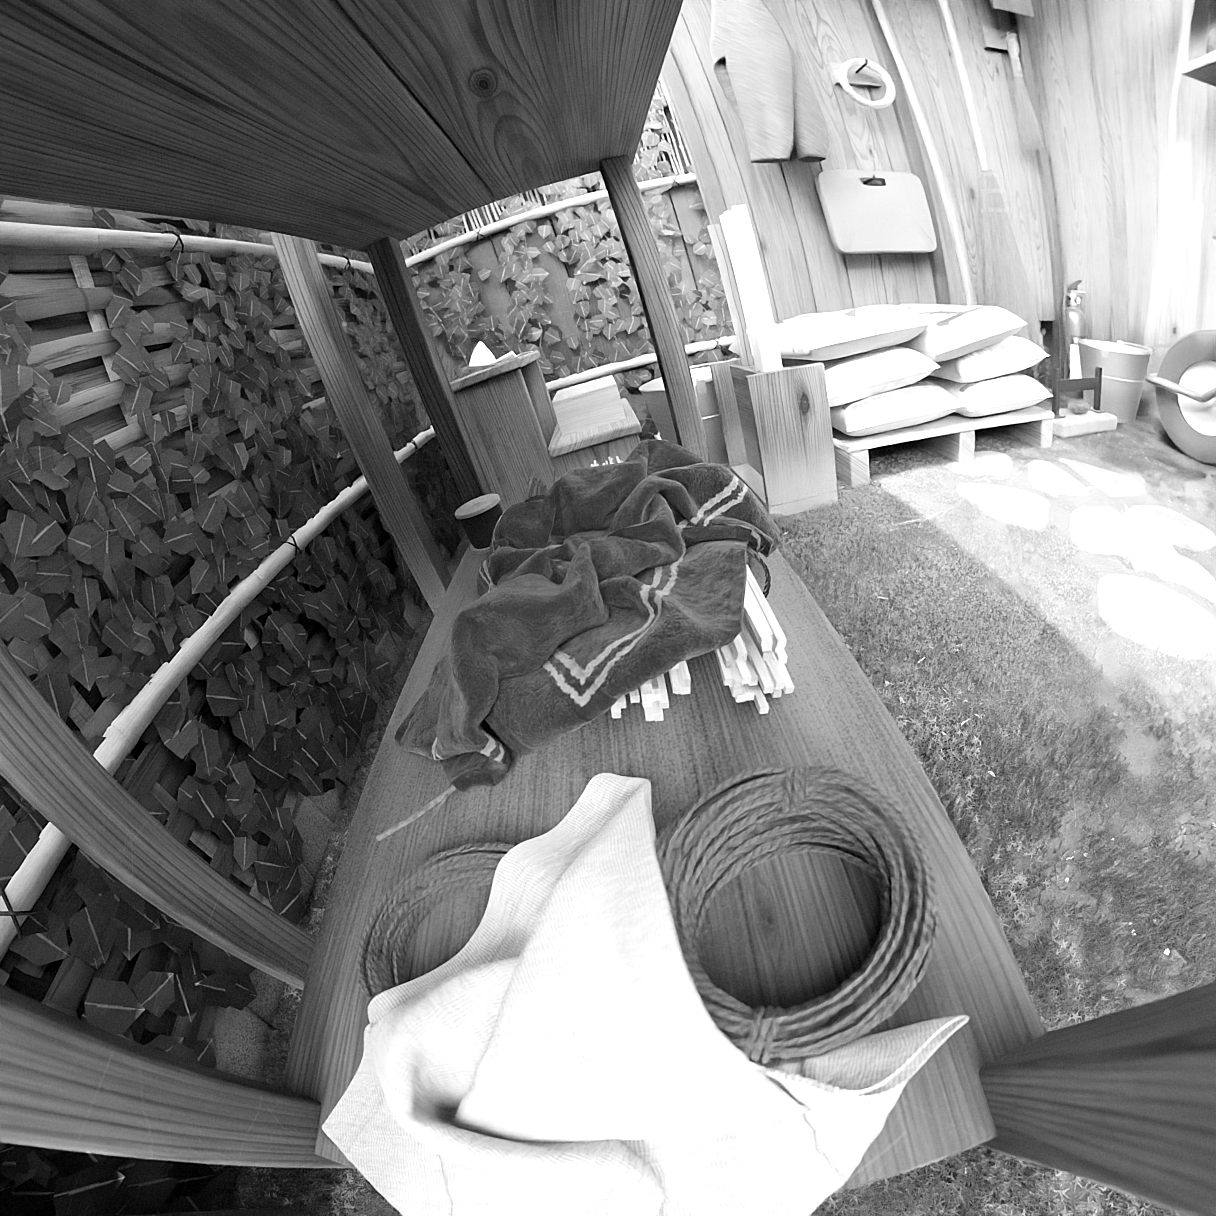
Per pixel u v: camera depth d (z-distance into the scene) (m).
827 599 0.678
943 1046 0.116
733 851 0.225
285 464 0.636
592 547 0.338
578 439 1.031
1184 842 0.189
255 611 0.529
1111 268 0.762
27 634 0.204
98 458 0.291
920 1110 0.096
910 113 0.761
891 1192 0.116
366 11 0.109
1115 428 0.849
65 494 0.252
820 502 0.918
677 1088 0.128
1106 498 0.632
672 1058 0.135
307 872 0.485
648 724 0.351
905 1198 0.108
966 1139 0.075
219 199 0.226
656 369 1.355
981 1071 0.096
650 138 0.935
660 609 0.314
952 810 0.354
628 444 1.047
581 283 1.215
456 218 1.056
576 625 0.322
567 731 0.303
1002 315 0.717
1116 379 0.814
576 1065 0.138
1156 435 0.758
